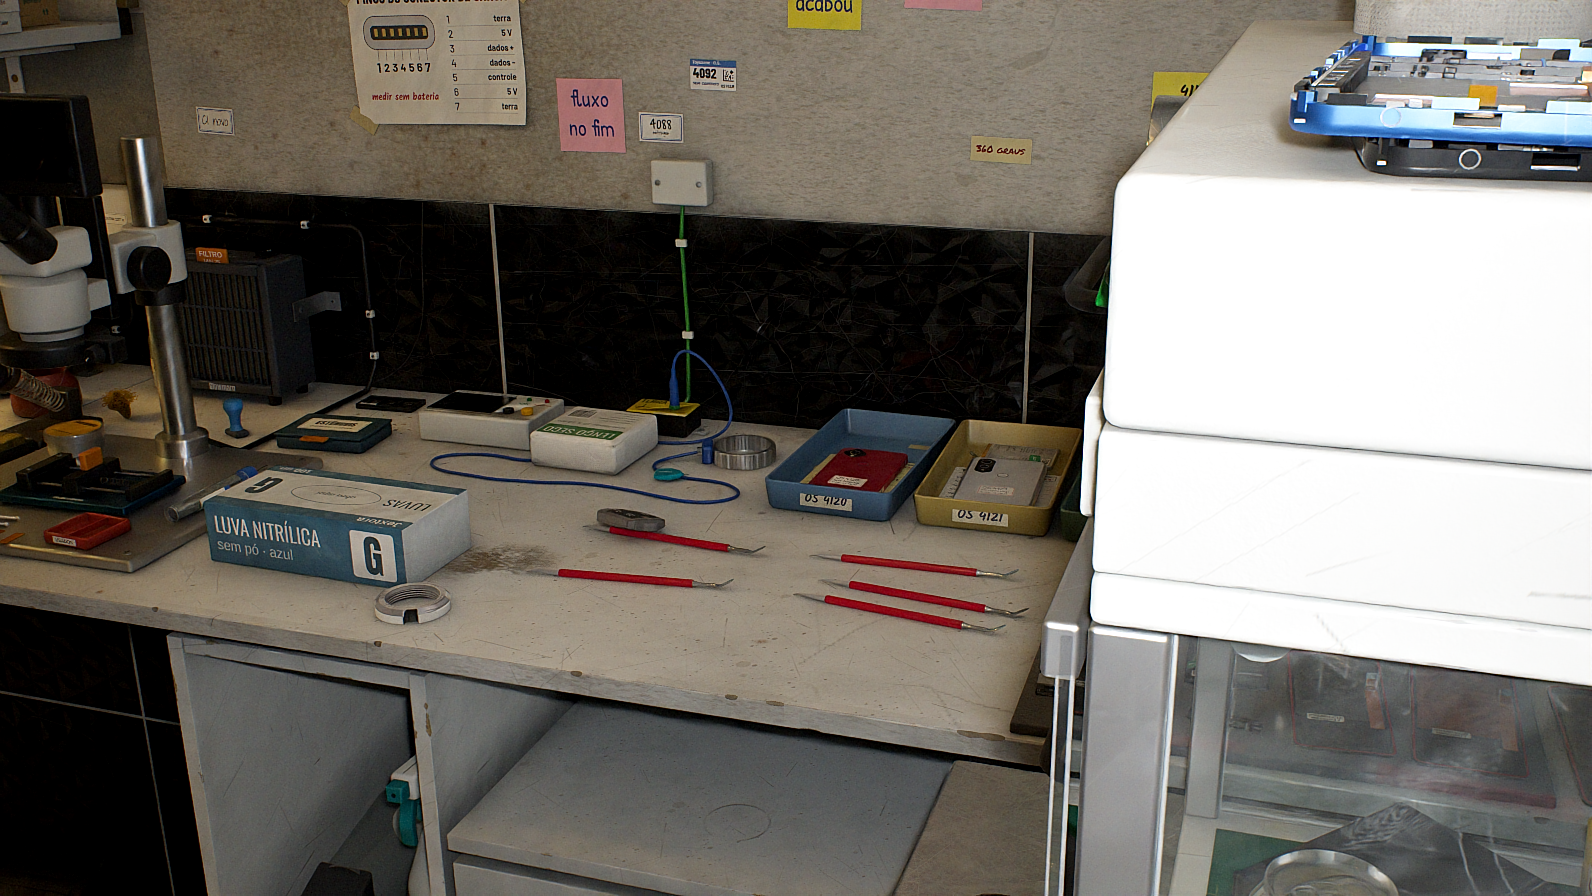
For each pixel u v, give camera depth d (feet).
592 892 4.097
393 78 5.629
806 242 5.313
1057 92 4.910
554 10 5.358
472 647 3.909
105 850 7.399
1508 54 1.518
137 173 4.883
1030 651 3.857
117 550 4.423
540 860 4.114
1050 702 3.556
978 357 5.248
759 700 3.634
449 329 5.875
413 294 5.872
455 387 5.948
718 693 3.668
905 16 4.986
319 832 5.060
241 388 5.845
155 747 7.073
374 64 5.635
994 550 4.463
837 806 4.303
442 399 5.514
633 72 5.338
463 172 5.668
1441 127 1.075
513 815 4.276
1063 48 4.862
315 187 5.887
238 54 5.810
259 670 4.681
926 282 5.219
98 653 6.999
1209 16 4.698
